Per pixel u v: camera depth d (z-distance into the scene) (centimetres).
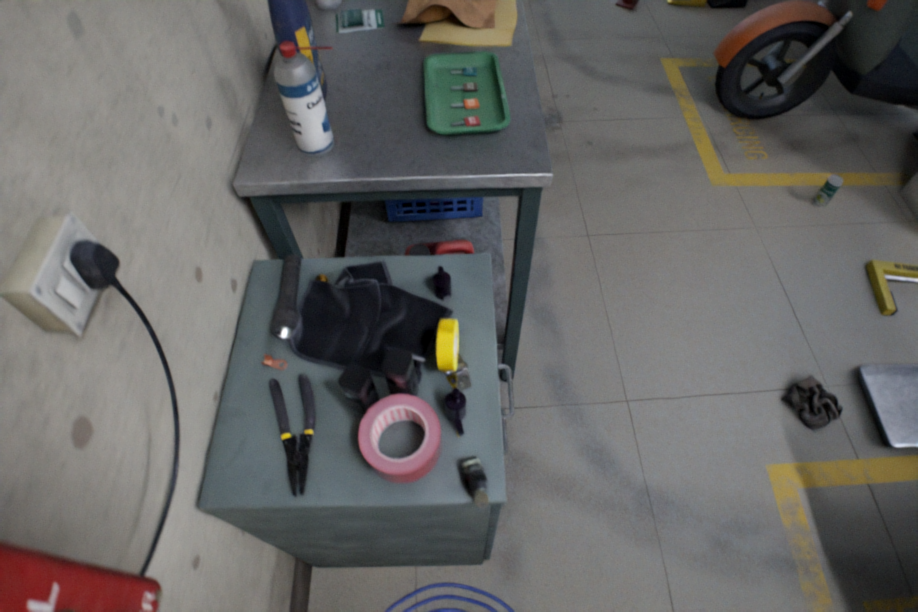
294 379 86.2
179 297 74.5
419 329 90.4
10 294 43.6
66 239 47.4
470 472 74.9
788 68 200.5
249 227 100.7
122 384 60.9
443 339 80.5
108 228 59.1
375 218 171.6
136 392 63.6
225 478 77.6
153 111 68.4
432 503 75.3
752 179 206.7
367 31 115.1
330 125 97.7
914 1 162.8
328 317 91.5
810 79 209.0
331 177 90.2
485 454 79.1
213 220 85.7
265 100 102.3
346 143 94.8
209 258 84.1
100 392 56.9
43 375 48.7
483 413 82.6
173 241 73.2
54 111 50.5
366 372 74.6
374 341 89.1
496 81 101.3
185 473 74.4
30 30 47.1
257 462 78.8
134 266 64.0
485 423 81.7
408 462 73.6
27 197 47.1
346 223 188.3
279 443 80.4
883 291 172.2
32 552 29.4
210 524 81.1
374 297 90.4
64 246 47.1
